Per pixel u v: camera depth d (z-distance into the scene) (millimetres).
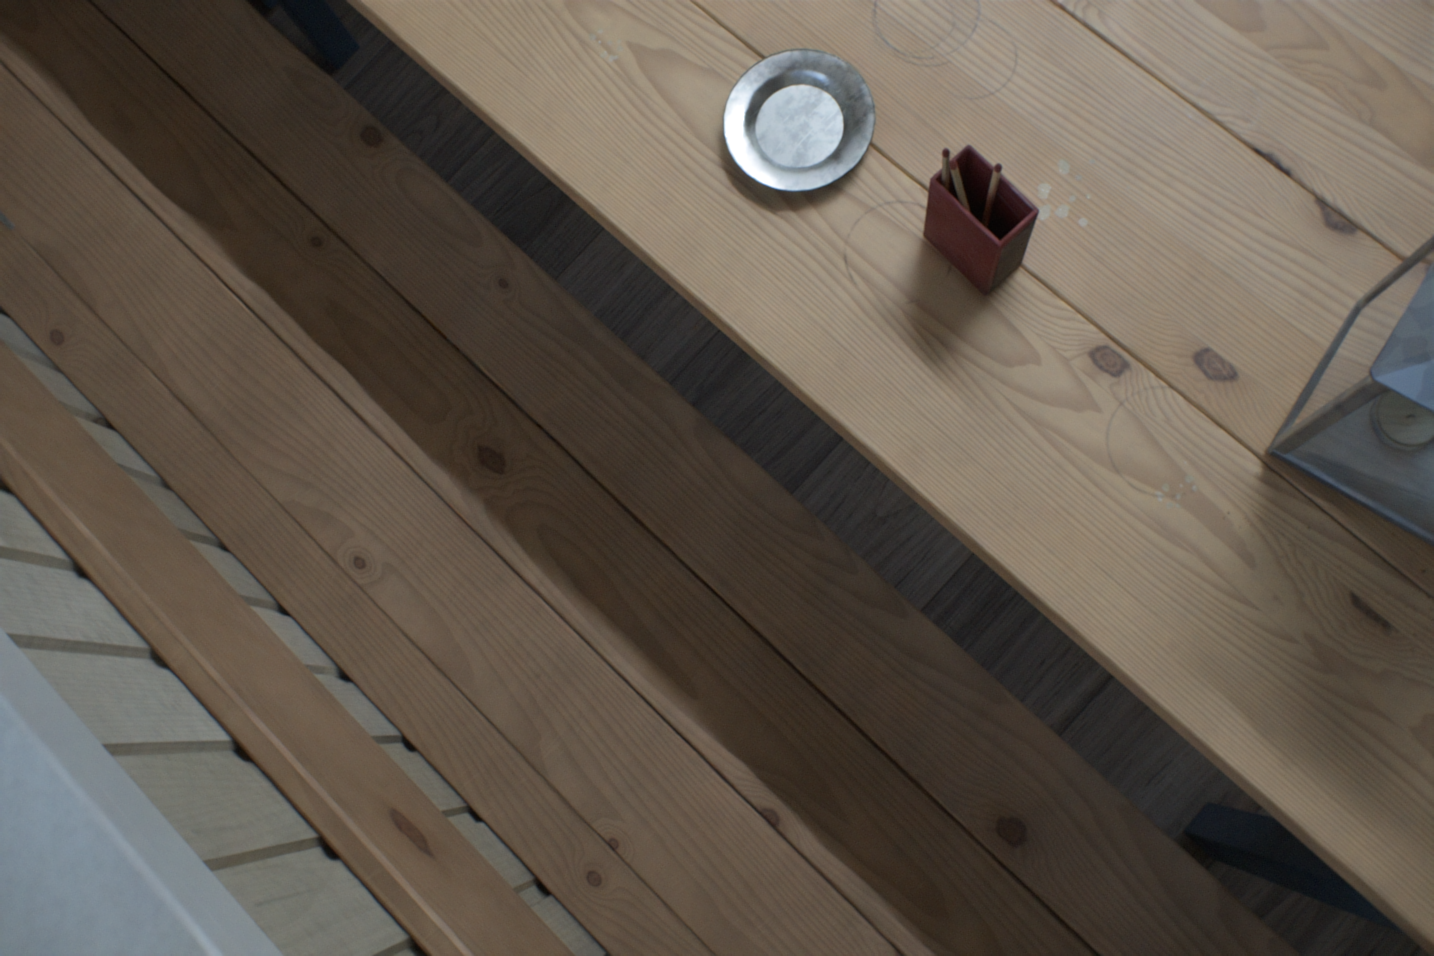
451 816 1036
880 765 1030
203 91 1234
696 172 828
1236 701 722
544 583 1095
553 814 1055
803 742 1041
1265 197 778
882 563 1500
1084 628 741
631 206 829
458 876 841
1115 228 786
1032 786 1012
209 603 905
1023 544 755
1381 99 781
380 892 762
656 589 1081
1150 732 1425
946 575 1487
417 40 874
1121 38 810
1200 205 782
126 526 902
